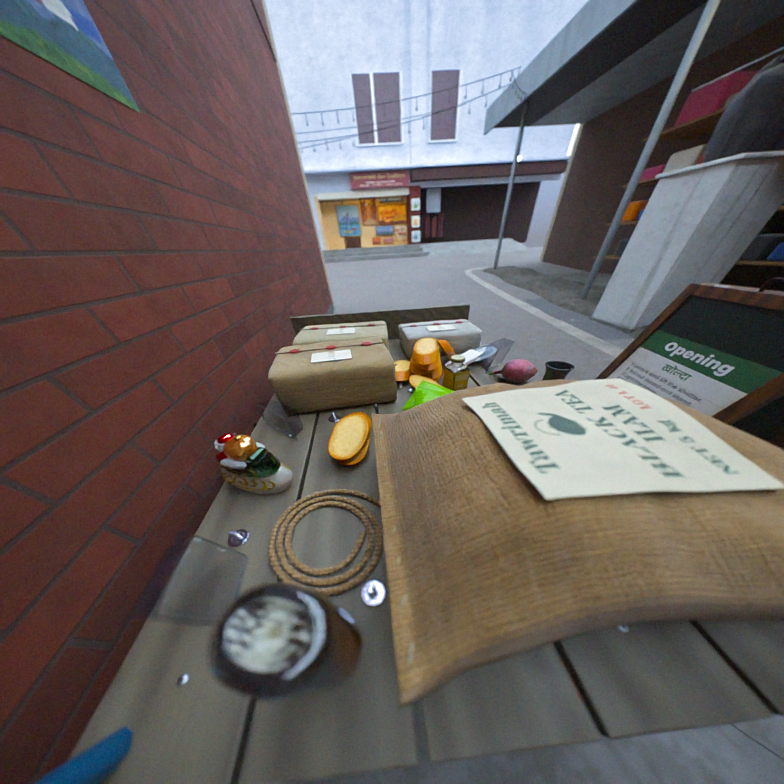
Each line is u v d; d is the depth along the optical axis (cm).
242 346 76.3
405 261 627.5
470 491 21.0
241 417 69.9
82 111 38.5
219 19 95.9
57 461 29.4
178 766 18.0
